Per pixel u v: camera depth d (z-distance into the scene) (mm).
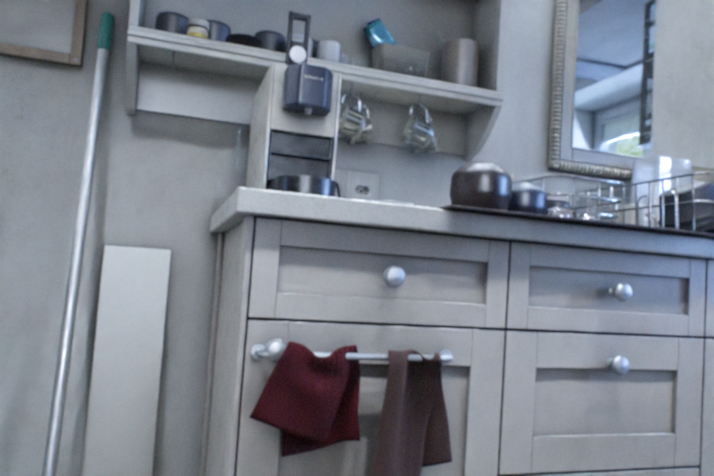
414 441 919
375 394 927
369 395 923
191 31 1249
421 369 920
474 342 974
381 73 1355
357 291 924
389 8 1529
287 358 838
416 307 945
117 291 1285
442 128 1563
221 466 1015
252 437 858
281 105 1081
